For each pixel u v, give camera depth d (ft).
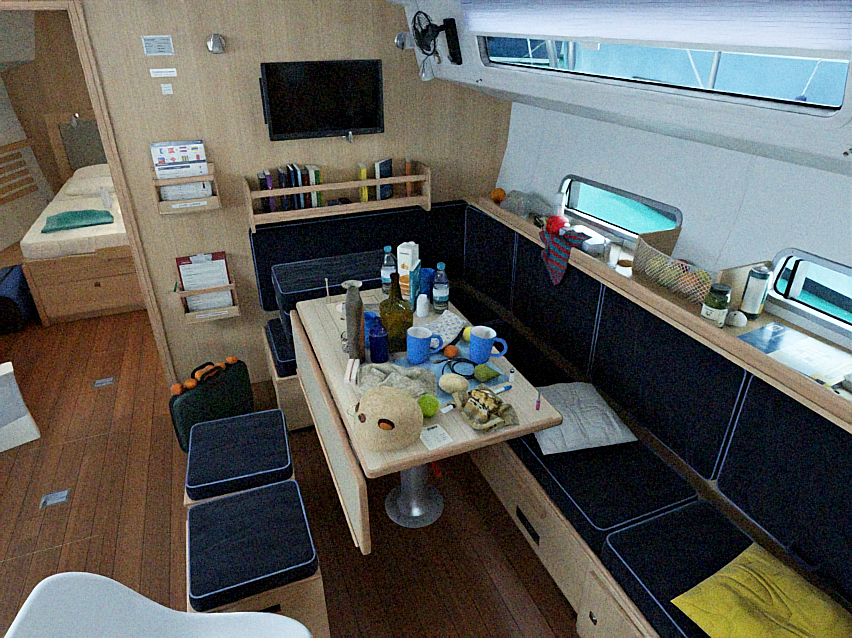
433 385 5.818
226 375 8.513
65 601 3.622
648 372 6.266
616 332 6.691
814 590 4.398
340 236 9.195
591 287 7.020
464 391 5.462
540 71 6.288
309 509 7.424
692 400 5.721
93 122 16.223
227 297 9.026
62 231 11.915
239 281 9.162
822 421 4.448
